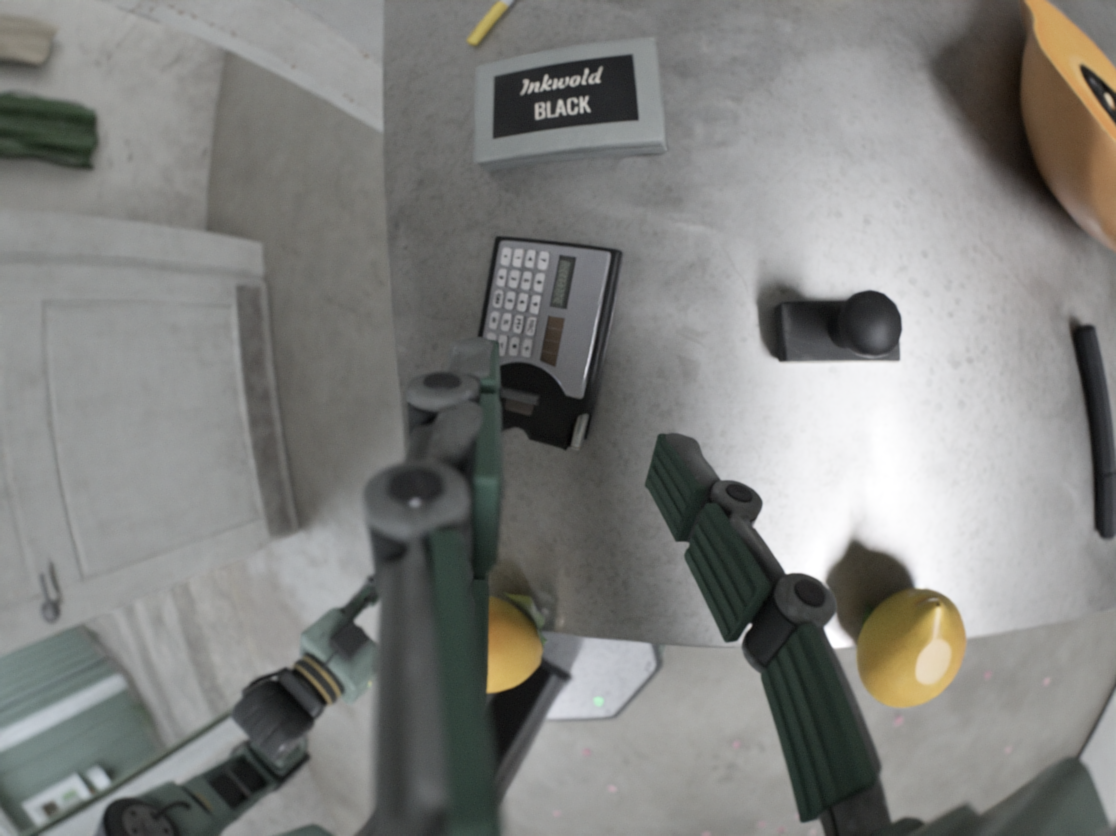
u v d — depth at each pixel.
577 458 0.241
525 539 0.262
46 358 0.804
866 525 0.181
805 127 0.157
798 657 0.070
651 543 0.232
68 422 0.872
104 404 0.976
